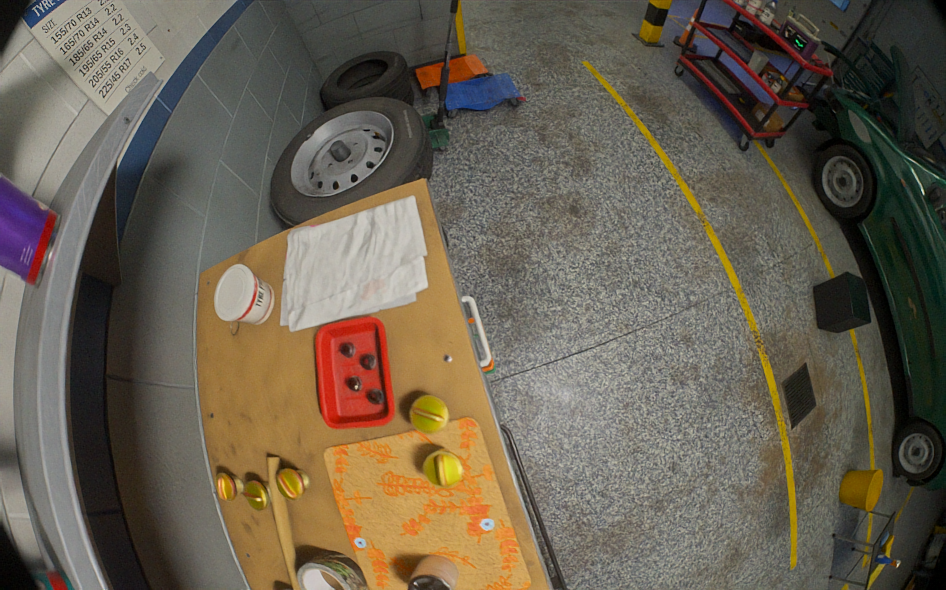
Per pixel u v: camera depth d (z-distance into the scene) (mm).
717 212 1442
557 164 1589
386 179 725
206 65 537
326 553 325
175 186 462
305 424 407
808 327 1172
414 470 378
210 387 431
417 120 799
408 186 531
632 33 2106
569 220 1471
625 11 2328
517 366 1267
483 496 361
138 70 277
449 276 470
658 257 1379
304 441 398
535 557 327
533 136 1668
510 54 1994
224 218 648
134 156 326
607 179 1541
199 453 375
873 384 944
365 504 362
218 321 474
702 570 842
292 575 290
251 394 425
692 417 1124
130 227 327
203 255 547
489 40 2093
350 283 467
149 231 379
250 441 398
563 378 1237
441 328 444
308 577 289
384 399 412
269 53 948
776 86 1067
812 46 668
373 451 388
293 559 308
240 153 748
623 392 1195
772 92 1093
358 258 480
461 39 1773
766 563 757
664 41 2091
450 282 466
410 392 417
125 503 168
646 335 1265
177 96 438
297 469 383
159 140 399
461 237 1477
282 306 471
